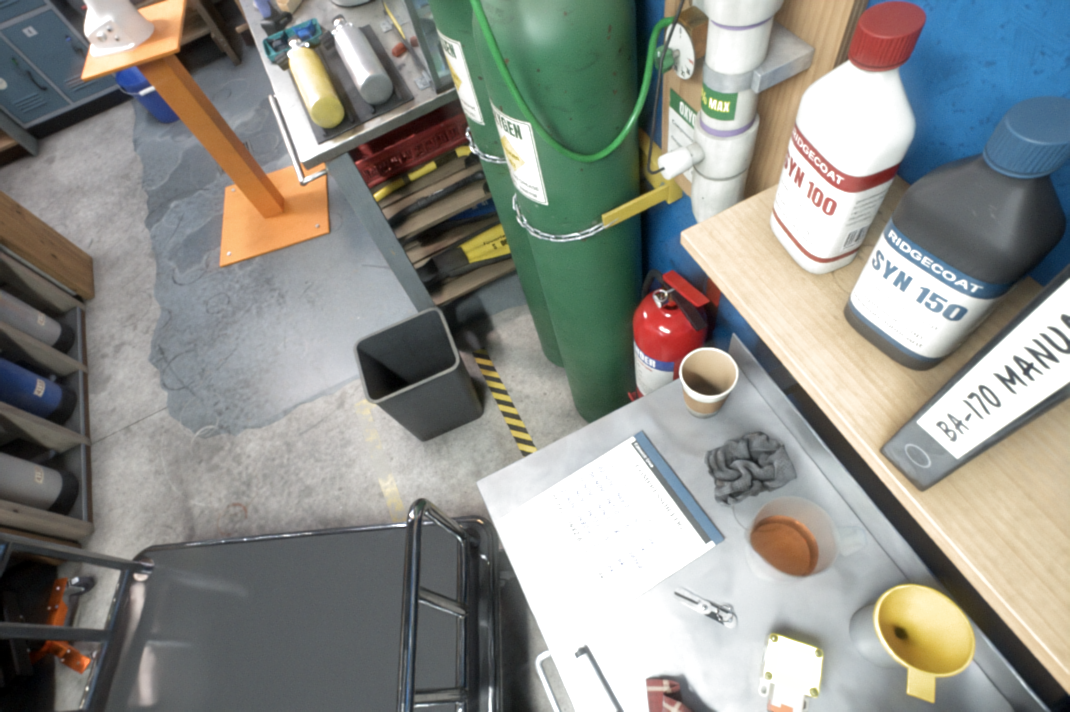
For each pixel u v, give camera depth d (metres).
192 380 2.294
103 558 1.484
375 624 1.426
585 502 0.884
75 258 2.654
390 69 1.456
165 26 1.952
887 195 0.566
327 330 2.279
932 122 0.516
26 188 3.173
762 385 0.897
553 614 0.818
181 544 1.647
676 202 1.081
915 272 0.409
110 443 2.228
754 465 0.837
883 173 0.432
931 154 0.532
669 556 0.824
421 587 1.075
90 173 3.129
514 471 0.937
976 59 0.458
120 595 1.525
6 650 1.643
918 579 0.737
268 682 1.410
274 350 2.284
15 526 1.851
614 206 1.009
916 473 0.425
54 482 2.021
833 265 0.524
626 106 0.864
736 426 0.901
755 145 0.737
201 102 2.171
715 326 1.191
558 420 1.908
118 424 2.265
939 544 0.430
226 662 1.453
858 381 0.484
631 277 1.222
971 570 0.410
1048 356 0.282
